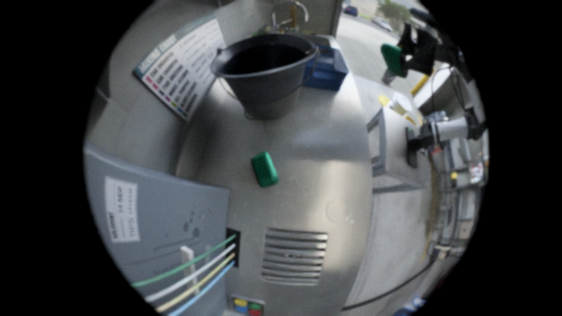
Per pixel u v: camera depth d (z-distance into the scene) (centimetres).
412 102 163.4
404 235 91.0
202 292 9.9
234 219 33.2
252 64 39.9
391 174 35.9
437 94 93.5
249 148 40.4
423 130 26.1
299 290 24.0
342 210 33.0
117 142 8.0
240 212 33.9
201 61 29.2
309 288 24.2
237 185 36.6
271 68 44.1
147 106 15.6
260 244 30.6
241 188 36.3
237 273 26.6
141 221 6.6
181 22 11.3
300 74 29.1
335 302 20.0
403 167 34.1
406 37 8.6
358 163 37.4
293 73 26.1
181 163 29.9
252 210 34.1
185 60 22.1
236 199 35.2
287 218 33.1
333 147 39.5
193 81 29.4
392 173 34.4
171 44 13.7
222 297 18.8
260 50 35.5
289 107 40.6
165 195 12.4
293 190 35.7
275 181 33.3
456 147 76.3
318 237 30.8
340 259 27.6
